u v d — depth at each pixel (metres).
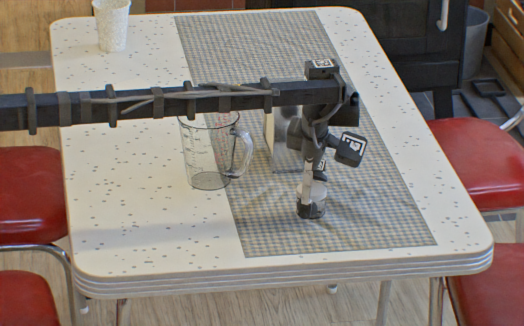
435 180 2.945
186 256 2.671
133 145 3.053
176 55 3.464
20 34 5.495
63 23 3.621
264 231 2.753
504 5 5.256
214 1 5.208
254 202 2.849
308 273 2.667
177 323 3.835
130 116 2.409
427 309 3.917
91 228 2.752
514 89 5.152
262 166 2.981
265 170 2.966
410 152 3.050
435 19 4.516
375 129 3.139
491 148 3.660
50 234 3.325
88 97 2.383
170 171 2.956
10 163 3.538
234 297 3.949
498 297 3.064
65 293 3.951
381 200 2.866
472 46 5.147
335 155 2.618
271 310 3.897
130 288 2.622
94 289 2.619
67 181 2.911
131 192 2.877
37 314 2.978
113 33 3.443
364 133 3.121
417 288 4.007
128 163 2.983
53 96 2.392
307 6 4.430
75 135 3.088
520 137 4.811
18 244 3.317
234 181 2.922
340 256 2.681
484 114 4.957
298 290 3.986
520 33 5.284
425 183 2.933
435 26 4.526
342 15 3.703
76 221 2.774
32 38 5.464
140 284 2.622
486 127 3.767
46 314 2.984
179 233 2.742
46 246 3.352
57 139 4.746
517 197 3.509
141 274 2.616
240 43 3.532
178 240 2.720
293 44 3.533
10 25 5.568
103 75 3.356
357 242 2.725
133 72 3.374
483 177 3.528
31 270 4.049
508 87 5.166
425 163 3.008
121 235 2.732
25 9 5.712
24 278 3.096
